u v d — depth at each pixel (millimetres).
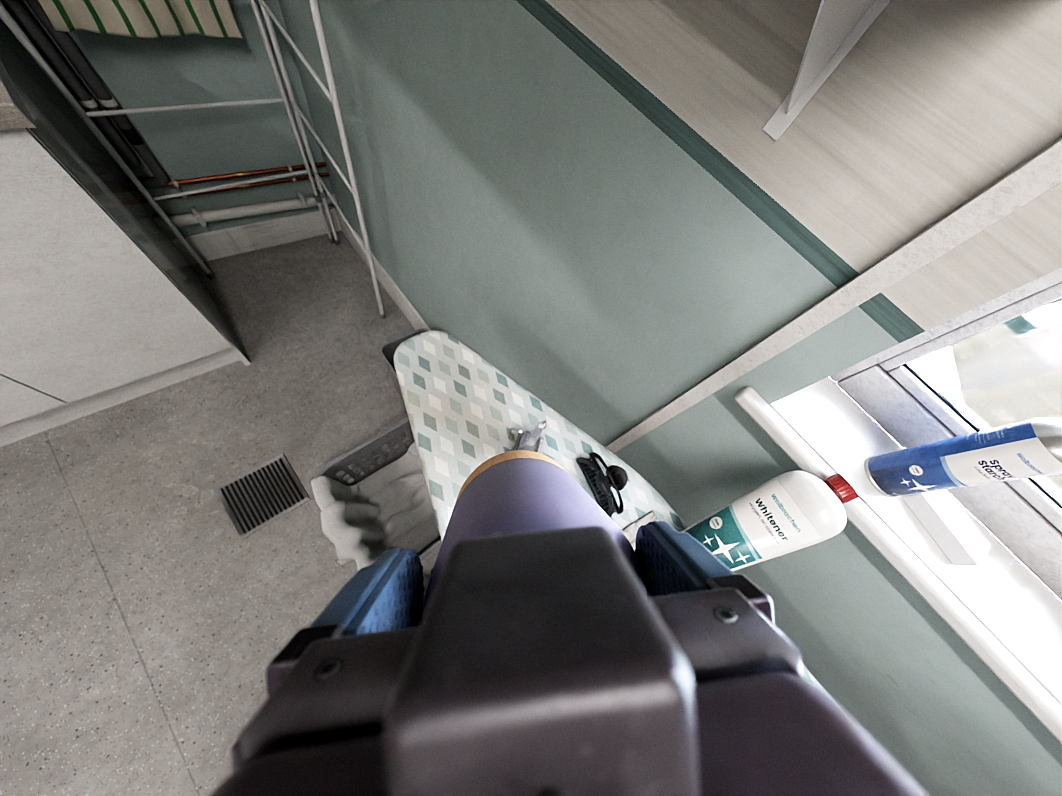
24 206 642
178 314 970
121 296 850
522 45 501
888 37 266
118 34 834
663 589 113
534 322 834
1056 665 419
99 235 738
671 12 356
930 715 536
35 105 709
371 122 959
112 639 890
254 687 925
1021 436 351
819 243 358
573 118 496
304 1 911
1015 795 494
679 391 597
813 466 457
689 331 524
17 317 756
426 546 1193
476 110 634
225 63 1054
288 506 1128
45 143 622
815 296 383
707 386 529
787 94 322
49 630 866
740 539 447
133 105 1003
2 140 572
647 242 504
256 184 1325
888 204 308
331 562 1097
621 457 837
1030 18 223
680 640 64
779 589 650
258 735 51
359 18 765
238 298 1401
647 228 494
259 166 1309
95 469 1031
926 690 520
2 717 788
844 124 305
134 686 866
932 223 295
